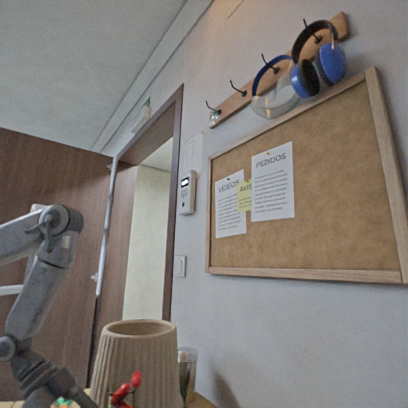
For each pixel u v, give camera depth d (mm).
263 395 602
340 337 486
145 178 3491
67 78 1873
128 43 1564
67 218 467
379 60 518
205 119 1074
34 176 1747
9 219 1609
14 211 1635
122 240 2064
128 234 2106
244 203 762
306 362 532
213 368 762
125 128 2187
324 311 522
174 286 1037
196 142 1099
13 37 1510
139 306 3081
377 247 451
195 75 1233
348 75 571
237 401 663
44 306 444
